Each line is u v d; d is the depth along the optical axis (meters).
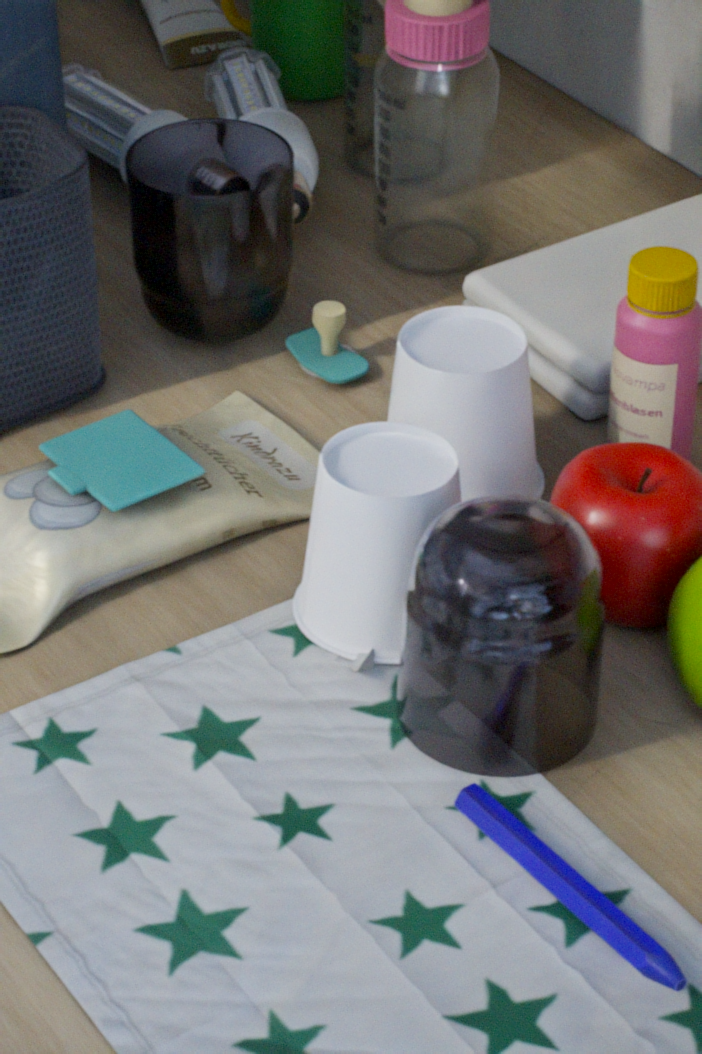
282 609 1.066
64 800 0.970
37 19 1.176
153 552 1.078
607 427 1.143
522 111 1.437
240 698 1.019
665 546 1.017
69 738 0.999
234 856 0.945
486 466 1.100
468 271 1.293
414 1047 0.869
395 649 1.034
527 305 1.204
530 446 1.117
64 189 1.125
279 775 0.982
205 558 1.097
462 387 1.079
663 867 0.942
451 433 1.090
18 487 1.087
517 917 0.920
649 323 1.092
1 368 1.153
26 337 1.151
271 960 0.902
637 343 1.098
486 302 1.218
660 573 1.021
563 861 0.925
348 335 1.244
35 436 1.173
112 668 1.037
